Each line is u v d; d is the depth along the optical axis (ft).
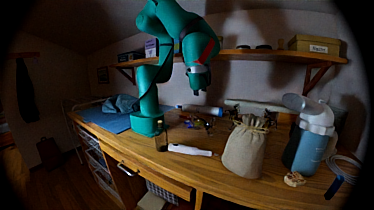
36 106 3.289
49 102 3.756
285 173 0.774
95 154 3.046
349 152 0.786
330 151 0.686
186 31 0.927
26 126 2.964
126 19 2.392
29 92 2.789
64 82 4.216
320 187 0.555
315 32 1.232
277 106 1.583
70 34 2.956
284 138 1.315
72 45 3.754
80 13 2.067
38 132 3.412
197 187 0.804
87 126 1.685
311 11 1.146
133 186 2.517
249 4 1.544
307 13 1.195
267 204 0.565
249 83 2.038
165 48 1.531
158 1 0.932
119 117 2.076
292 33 1.440
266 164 0.909
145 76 1.313
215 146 1.232
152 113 1.481
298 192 0.582
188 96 2.746
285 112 1.521
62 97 4.236
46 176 3.156
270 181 0.728
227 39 2.000
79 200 2.689
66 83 4.303
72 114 2.260
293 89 1.681
